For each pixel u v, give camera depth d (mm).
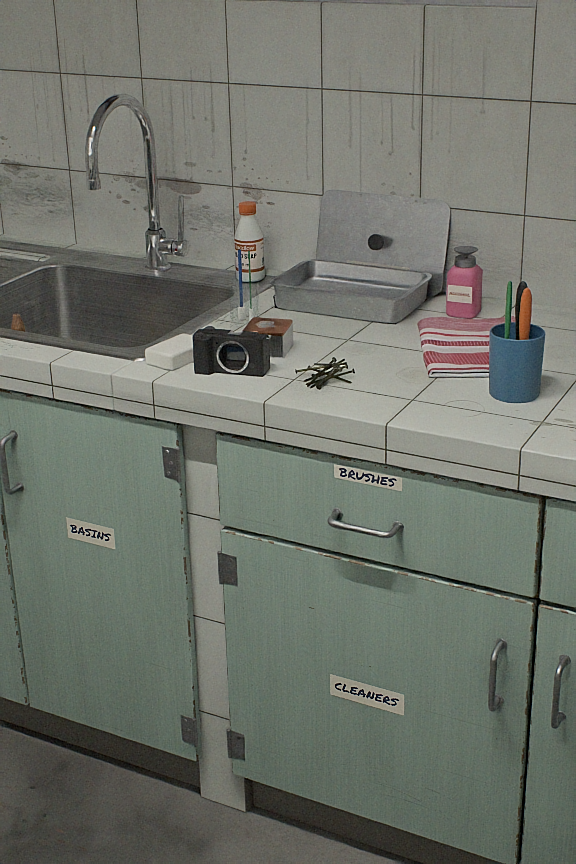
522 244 2249
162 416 1981
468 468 1758
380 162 2317
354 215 2370
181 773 2350
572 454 1689
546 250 2232
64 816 2282
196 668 2188
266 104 2381
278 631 2048
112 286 2527
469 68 2174
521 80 2140
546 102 2134
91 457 2096
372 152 2317
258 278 2423
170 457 2014
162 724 2262
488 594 1832
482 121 2198
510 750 1919
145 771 2392
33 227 2757
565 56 2091
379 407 1851
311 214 2425
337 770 2103
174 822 2261
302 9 2276
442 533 1828
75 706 2355
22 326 2381
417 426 1785
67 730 2458
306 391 1914
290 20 2294
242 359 1984
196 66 2420
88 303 2569
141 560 2132
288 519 1951
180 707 2223
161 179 2554
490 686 1843
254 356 1959
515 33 2115
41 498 2188
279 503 1948
